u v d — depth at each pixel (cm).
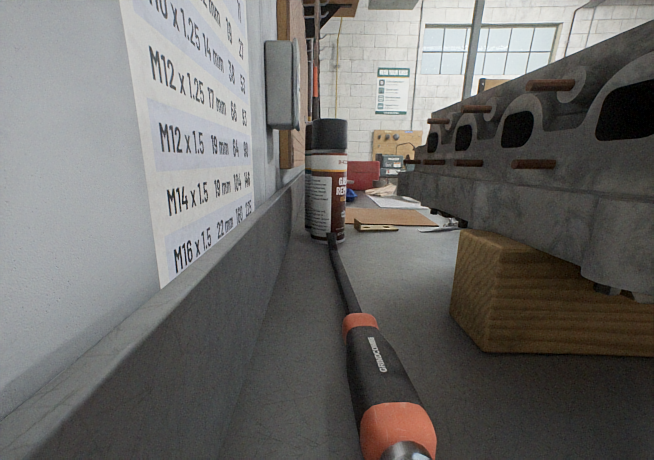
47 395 6.3
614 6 521.5
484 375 21.3
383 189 124.9
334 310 30.2
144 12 12.2
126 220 11.2
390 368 17.1
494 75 544.7
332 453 15.5
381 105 554.2
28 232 7.5
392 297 33.2
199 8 17.7
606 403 19.3
